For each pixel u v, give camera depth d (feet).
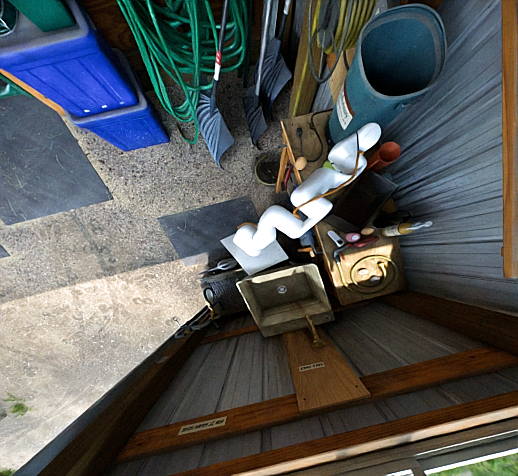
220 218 5.445
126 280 5.802
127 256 5.587
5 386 6.634
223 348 3.843
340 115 2.132
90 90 3.129
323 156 2.716
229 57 3.316
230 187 5.228
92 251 5.472
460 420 1.344
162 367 2.892
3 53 2.390
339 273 3.289
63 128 4.560
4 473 7.905
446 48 1.581
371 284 3.399
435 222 2.594
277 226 1.784
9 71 2.611
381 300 3.988
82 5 2.402
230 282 5.432
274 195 5.371
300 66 3.253
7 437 7.331
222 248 5.710
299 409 1.834
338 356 2.491
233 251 3.461
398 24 1.591
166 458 1.806
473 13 1.520
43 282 5.642
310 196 1.471
